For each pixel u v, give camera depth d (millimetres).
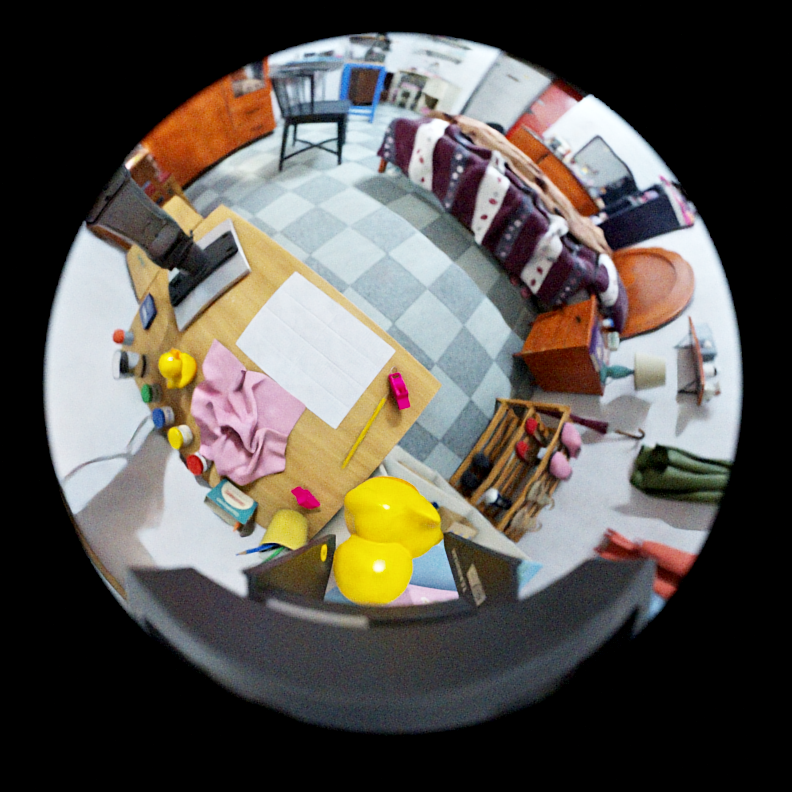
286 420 279
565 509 510
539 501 557
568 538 403
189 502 169
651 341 399
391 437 323
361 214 846
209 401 214
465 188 650
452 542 73
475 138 470
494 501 692
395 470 514
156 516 90
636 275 516
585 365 633
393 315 910
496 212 699
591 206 798
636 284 519
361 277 865
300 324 281
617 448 439
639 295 492
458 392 1005
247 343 259
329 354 295
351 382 304
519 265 874
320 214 789
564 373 794
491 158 470
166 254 102
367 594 52
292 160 681
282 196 713
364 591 52
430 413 968
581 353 613
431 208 951
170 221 70
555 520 515
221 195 571
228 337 249
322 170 755
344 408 302
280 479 277
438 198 846
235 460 231
